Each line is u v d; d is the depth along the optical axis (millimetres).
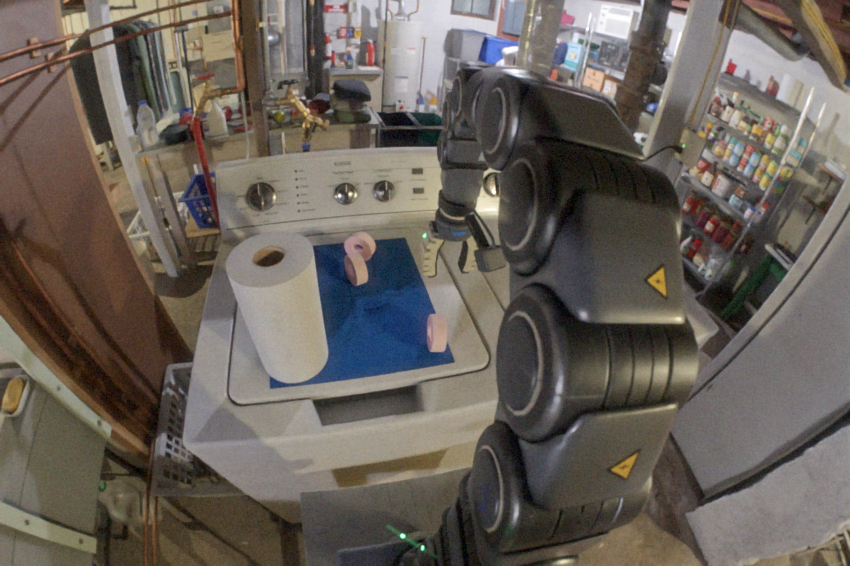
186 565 905
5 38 309
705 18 623
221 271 765
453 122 269
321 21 2988
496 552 111
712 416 1146
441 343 593
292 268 433
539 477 92
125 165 1442
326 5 2834
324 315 682
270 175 831
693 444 1240
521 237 110
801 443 668
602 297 85
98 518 871
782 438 762
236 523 1073
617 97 1058
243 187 822
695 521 1009
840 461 420
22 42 371
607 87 2757
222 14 730
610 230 89
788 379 772
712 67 716
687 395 88
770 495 671
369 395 625
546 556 108
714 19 593
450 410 556
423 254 446
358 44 3246
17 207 491
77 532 487
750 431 928
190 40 2906
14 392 461
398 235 898
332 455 593
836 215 538
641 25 830
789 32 937
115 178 3213
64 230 690
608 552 1019
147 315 1191
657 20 773
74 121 680
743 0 1012
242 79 811
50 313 618
